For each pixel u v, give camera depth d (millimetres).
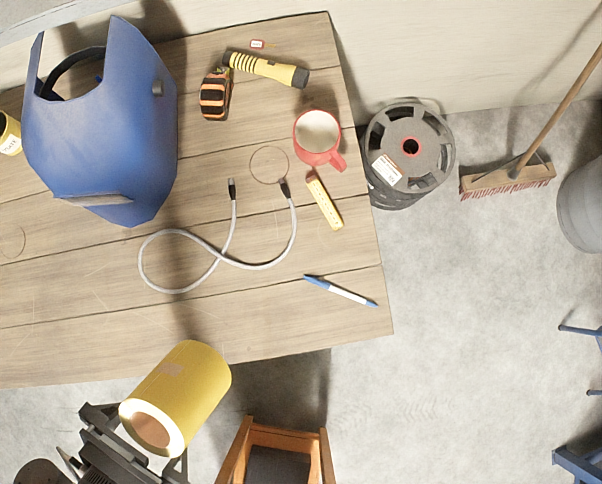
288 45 956
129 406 470
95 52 730
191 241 922
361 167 933
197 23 935
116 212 831
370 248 920
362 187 930
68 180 670
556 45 1268
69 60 719
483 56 1326
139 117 672
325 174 932
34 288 915
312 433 1650
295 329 908
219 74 886
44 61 908
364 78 1397
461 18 1076
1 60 840
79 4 366
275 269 917
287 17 983
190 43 958
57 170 663
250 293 914
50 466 380
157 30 924
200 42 958
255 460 1512
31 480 368
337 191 929
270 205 928
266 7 927
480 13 1054
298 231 923
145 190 801
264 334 907
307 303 912
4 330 908
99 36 883
